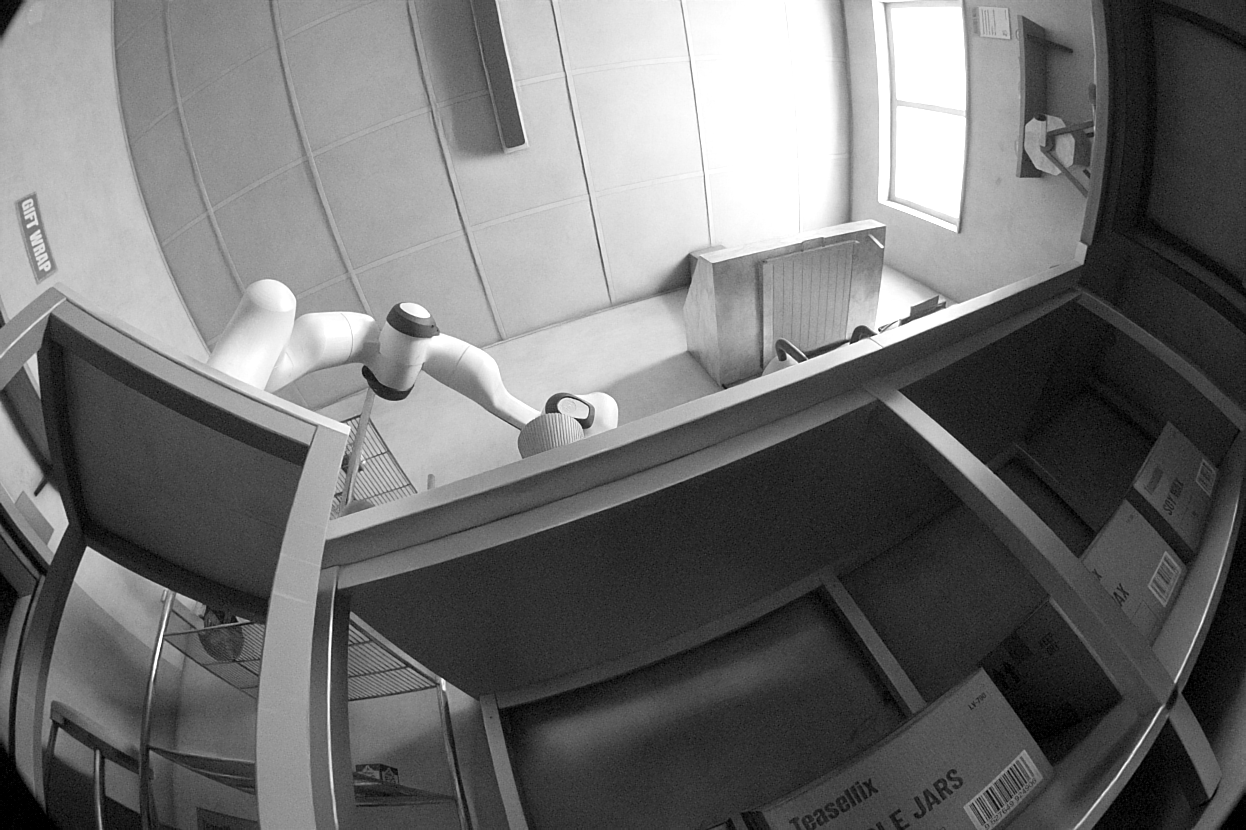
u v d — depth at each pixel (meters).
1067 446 1.114
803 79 1.947
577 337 2.167
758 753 0.710
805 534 0.844
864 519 0.921
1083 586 0.296
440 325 2.097
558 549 0.611
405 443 1.708
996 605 0.815
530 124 1.728
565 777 0.714
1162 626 0.273
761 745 0.723
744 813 0.435
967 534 1.001
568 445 0.553
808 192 2.351
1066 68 0.829
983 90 1.268
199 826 0.209
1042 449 1.141
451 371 0.927
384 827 0.574
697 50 1.734
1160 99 0.498
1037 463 1.040
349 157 1.514
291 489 0.377
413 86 1.454
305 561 0.246
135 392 0.251
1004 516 0.406
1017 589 0.824
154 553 0.335
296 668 0.182
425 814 0.621
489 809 0.648
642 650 0.899
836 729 0.712
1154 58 0.410
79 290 0.711
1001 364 0.810
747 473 0.657
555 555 0.617
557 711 0.846
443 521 0.514
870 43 1.710
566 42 1.559
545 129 1.762
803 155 2.209
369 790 0.472
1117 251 0.855
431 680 0.786
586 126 1.811
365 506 0.552
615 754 0.753
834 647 0.868
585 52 1.610
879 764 0.341
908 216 2.064
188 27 0.770
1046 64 0.903
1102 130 0.555
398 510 0.498
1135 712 0.179
